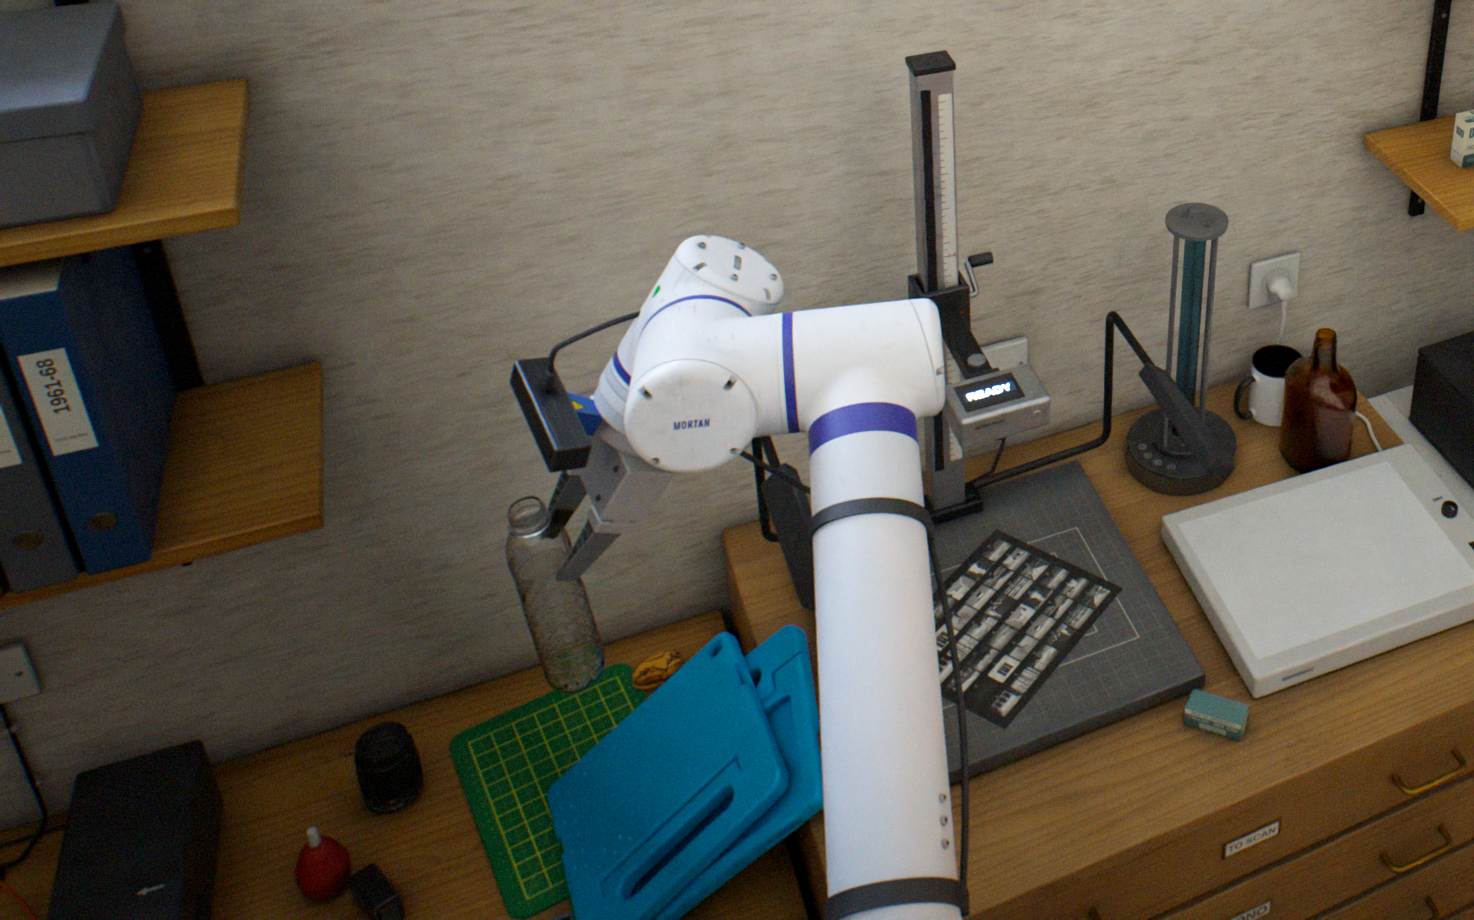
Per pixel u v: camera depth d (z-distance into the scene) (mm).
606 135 1784
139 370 1522
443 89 1673
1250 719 1881
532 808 1853
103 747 1802
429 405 1819
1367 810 1956
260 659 1851
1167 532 2104
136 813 1692
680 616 2126
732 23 1800
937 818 1072
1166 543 2115
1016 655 1903
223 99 1519
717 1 1780
